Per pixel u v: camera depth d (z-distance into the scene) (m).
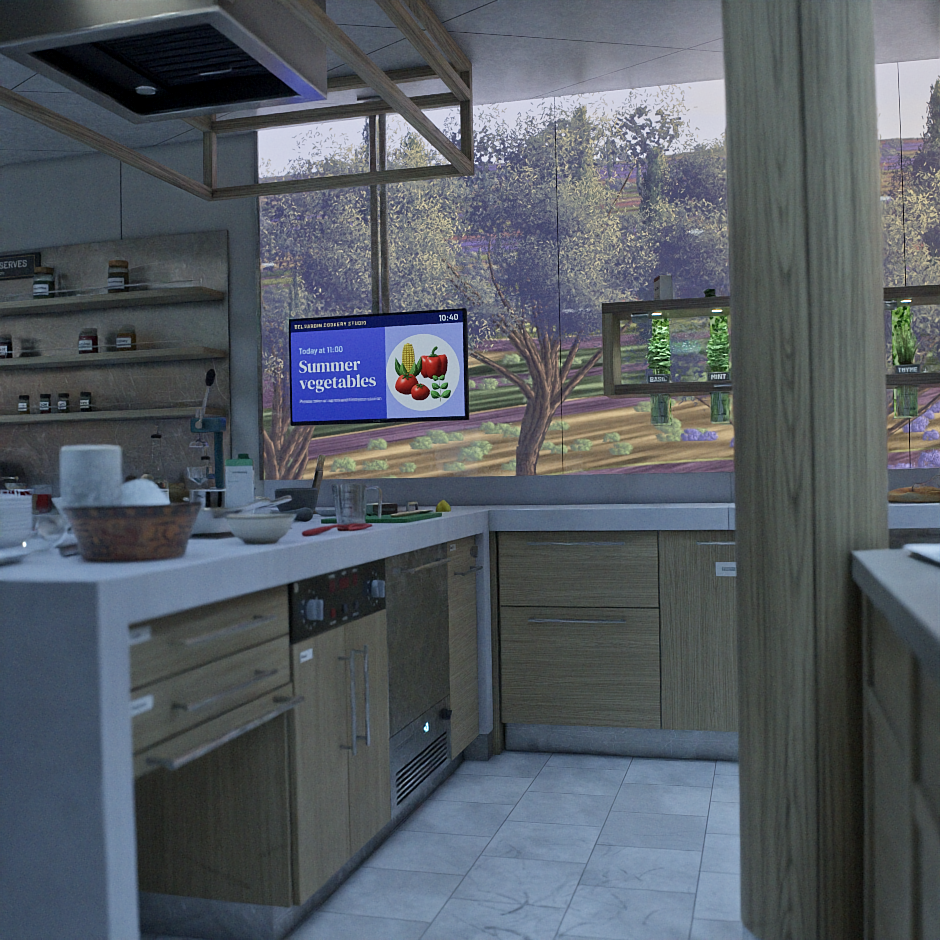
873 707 1.915
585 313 4.267
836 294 2.059
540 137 4.310
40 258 4.962
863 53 2.090
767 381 2.109
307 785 2.407
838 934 2.061
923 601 1.316
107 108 2.971
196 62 2.843
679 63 3.946
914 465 3.944
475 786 3.570
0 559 1.877
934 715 1.290
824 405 2.060
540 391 4.318
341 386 4.255
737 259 2.179
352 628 2.694
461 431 4.407
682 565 3.775
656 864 2.828
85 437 4.903
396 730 2.999
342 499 2.958
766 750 2.124
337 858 2.564
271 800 2.358
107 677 1.628
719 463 4.133
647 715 3.812
